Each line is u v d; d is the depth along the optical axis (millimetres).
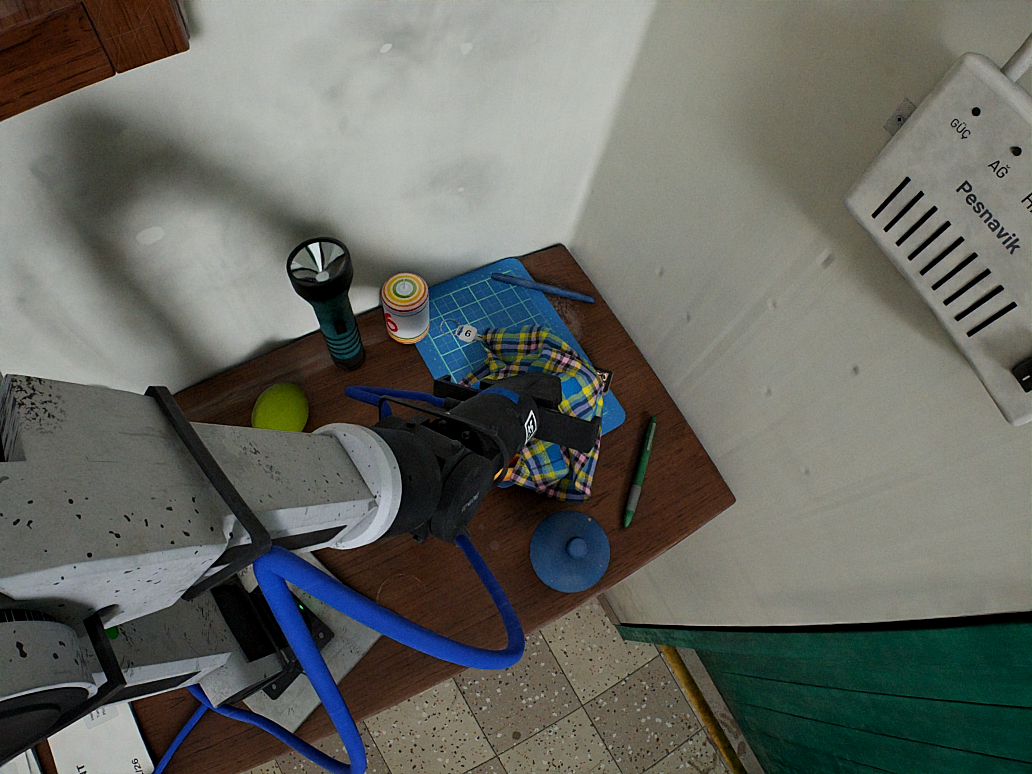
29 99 157
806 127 303
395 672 425
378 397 319
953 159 198
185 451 124
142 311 393
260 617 304
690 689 1151
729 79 341
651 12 370
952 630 322
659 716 1116
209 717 375
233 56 258
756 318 434
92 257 316
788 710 867
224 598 295
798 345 400
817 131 297
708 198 425
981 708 438
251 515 119
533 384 457
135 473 101
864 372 345
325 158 373
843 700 696
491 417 341
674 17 353
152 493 102
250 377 529
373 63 318
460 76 366
